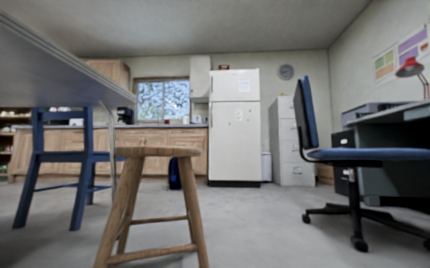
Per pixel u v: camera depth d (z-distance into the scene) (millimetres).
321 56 3155
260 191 2047
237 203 1520
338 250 765
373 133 1496
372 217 921
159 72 3359
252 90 2398
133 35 2847
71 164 2675
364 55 2336
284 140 2442
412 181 1438
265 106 3139
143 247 782
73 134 2730
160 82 3464
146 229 973
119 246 661
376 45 2162
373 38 2208
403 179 1444
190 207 511
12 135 3286
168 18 2491
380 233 950
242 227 1001
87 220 1120
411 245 838
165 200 1619
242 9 2332
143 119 3411
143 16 2464
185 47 3146
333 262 680
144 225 1029
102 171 2627
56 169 2683
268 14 2412
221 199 1664
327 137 3003
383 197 1522
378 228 1014
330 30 2725
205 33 2785
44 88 739
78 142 2707
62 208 1391
